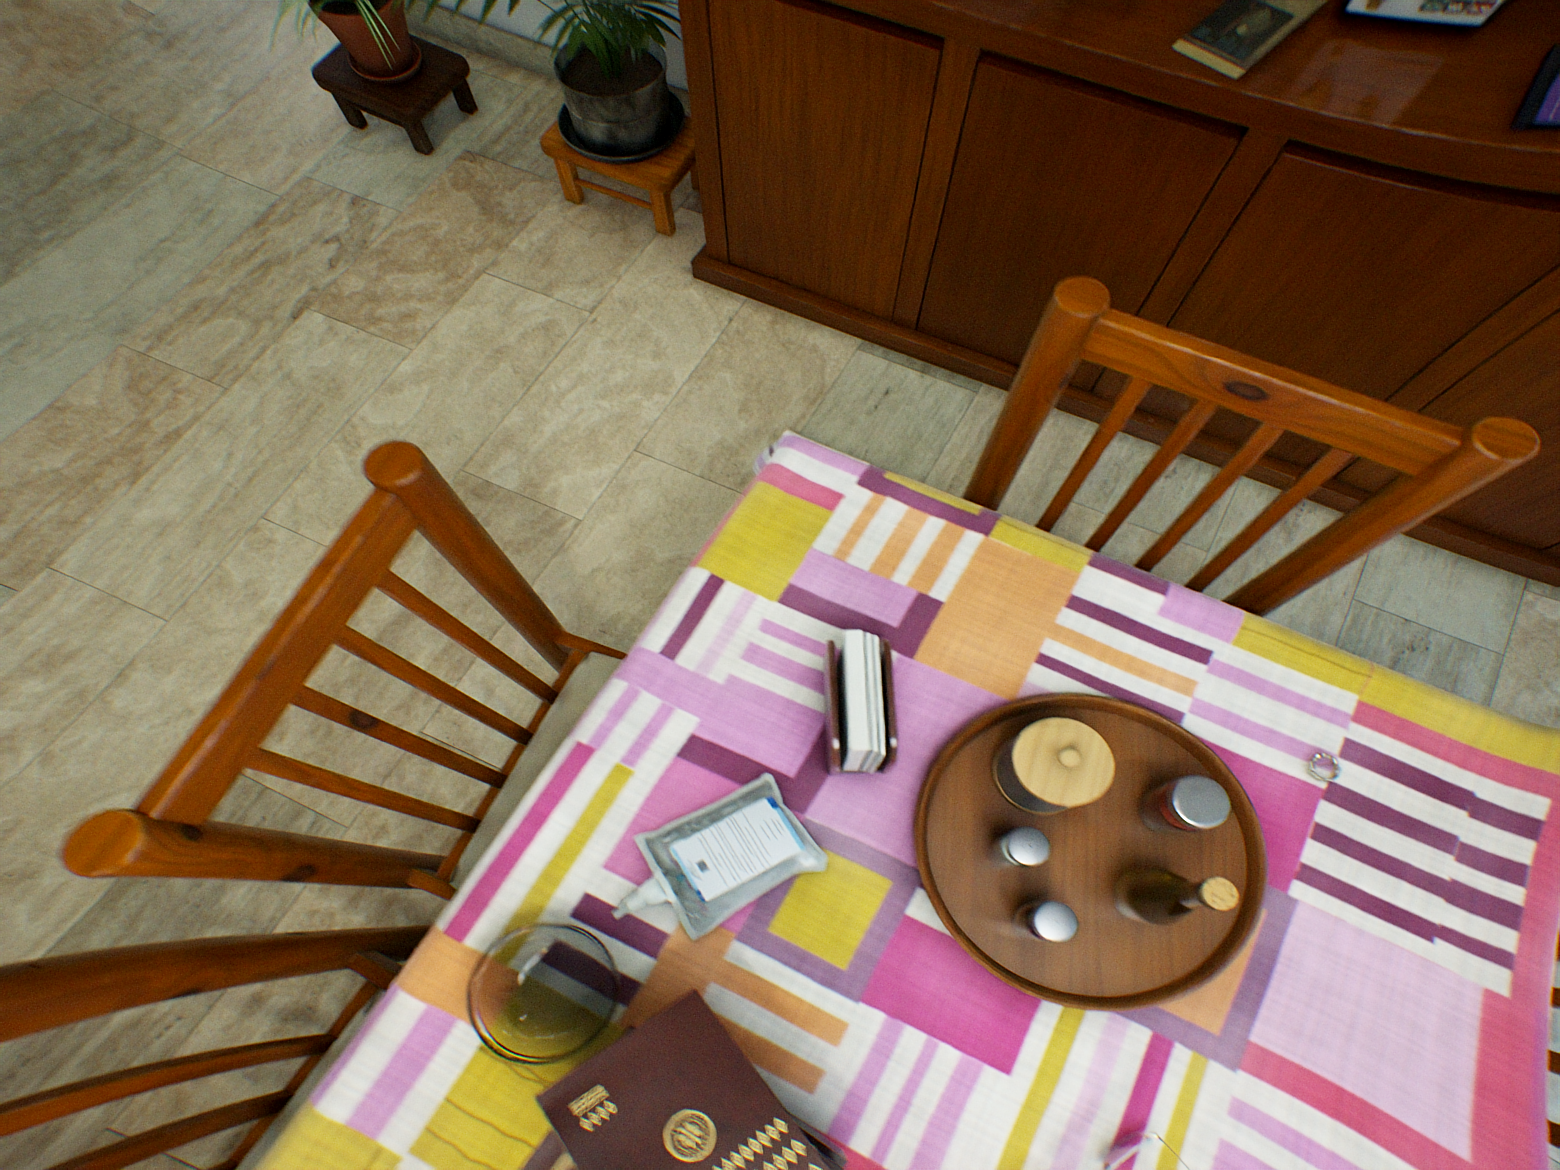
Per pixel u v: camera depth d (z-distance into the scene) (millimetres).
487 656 1181
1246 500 2039
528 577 1955
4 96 2454
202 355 2175
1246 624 1105
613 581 1952
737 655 1092
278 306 2234
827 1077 919
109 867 746
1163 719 1034
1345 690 1081
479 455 2072
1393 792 1034
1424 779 1040
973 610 1117
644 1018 939
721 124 1812
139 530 1992
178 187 2377
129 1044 1610
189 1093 1581
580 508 2021
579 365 2171
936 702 1071
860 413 2124
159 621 1910
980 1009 944
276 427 2098
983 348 2092
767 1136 687
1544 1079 934
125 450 2071
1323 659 1089
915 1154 893
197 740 802
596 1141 673
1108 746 1040
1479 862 1006
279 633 842
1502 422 922
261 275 2271
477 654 1163
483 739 1817
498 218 2348
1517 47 1322
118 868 747
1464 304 1485
